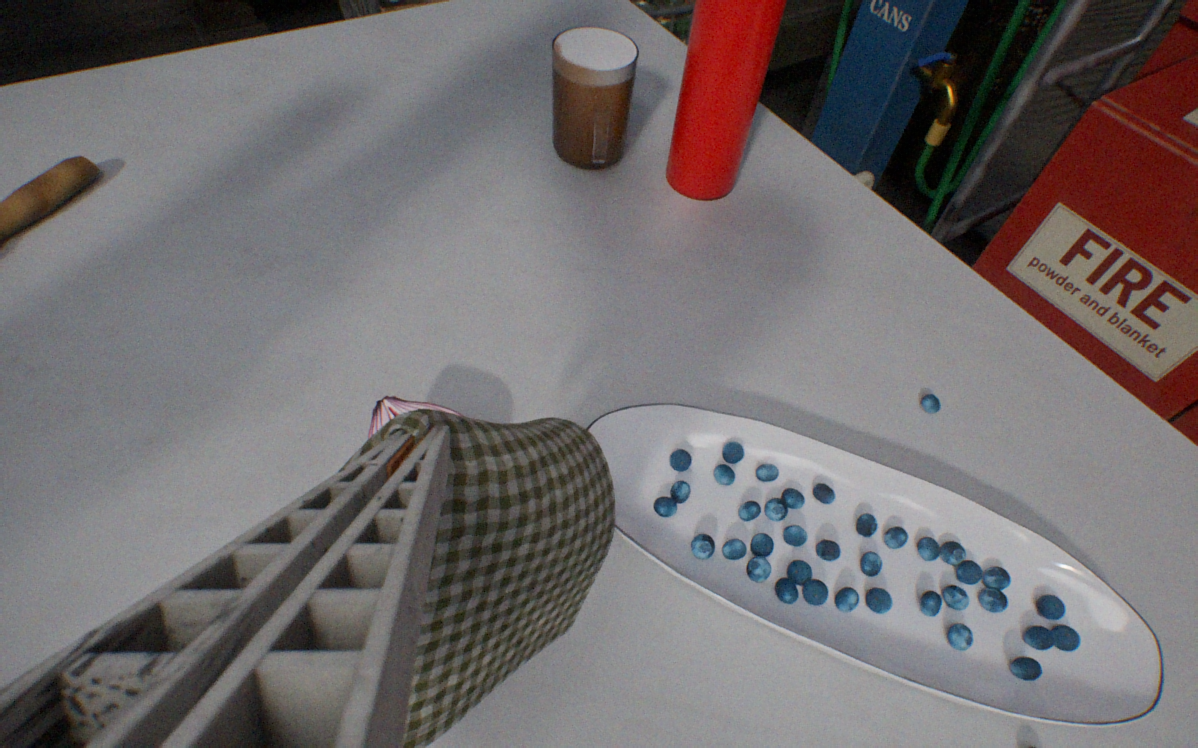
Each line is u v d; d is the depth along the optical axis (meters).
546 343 0.530
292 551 0.100
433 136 0.677
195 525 0.417
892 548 0.431
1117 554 0.465
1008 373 0.556
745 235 0.630
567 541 0.255
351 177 0.628
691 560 0.413
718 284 0.588
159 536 0.411
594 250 0.599
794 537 0.422
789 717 0.383
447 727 0.249
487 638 0.244
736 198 0.662
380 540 0.116
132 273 0.534
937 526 0.443
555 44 0.594
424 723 0.234
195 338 0.502
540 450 0.234
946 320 0.587
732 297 0.580
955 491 0.440
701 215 0.642
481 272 0.570
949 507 0.442
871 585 0.422
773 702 0.387
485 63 0.768
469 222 0.606
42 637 0.372
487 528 0.208
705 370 0.529
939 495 0.443
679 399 0.509
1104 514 0.483
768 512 0.435
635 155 0.689
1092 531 0.474
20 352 0.481
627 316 0.555
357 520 0.112
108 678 0.072
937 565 0.434
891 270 0.619
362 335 0.518
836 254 0.626
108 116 0.649
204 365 0.489
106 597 0.388
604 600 0.413
